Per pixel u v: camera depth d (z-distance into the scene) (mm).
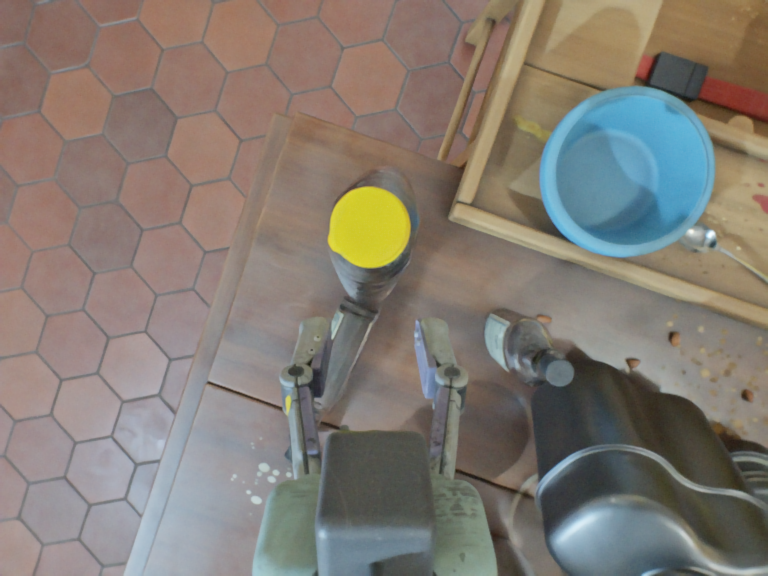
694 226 364
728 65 542
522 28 345
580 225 367
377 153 389
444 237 391
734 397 391
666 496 250
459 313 394
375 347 398
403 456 101
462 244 391
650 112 335
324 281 397
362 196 242
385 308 396
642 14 361
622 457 271
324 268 396
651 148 359
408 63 1114
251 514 411
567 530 263
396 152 389
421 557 90
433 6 1105
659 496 248
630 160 364
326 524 87
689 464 296
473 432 400
